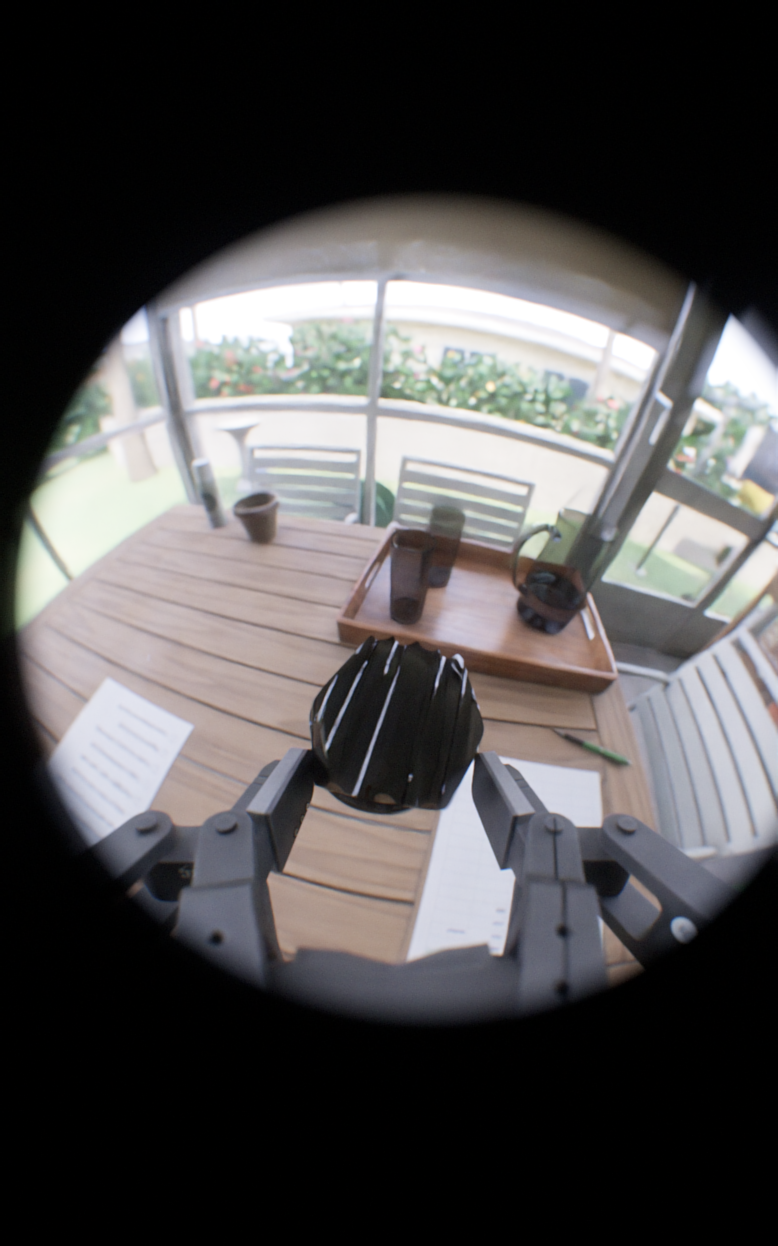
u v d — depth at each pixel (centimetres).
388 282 53.2
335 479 93.1
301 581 51.7
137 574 45.6
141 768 22.8
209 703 31.6
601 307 50.6
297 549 59.0
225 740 28.8
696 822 39.2
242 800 5.8
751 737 114.4
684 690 137.7
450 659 9.4
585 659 46.8
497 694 40.5
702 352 52.7
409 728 7.2
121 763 22.2
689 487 87.4
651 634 149.9
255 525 54.1
